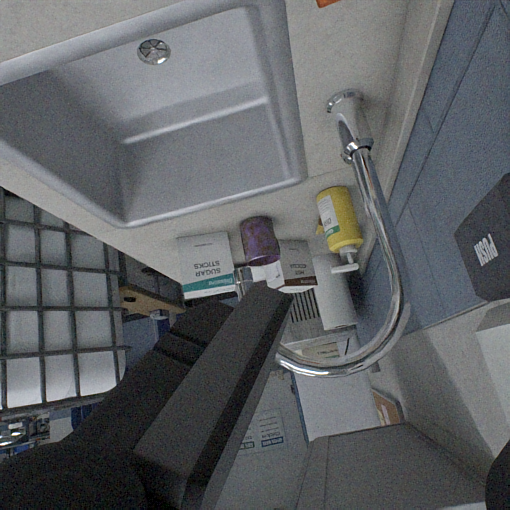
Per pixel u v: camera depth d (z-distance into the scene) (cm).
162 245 97.7
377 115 62.8
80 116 73.4
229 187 80.4
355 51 49.0
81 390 201.7
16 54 40.4
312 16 42.9
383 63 51.9
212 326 5.7
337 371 47.4
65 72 67.5
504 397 24.1
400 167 68.7
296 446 503.7
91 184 71.8
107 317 220.3
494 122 36.0
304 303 152.2
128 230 85.7
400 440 104.8
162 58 69.3
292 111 57.5
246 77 76.7
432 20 38.8
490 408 54.5
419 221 65.5
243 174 80.5
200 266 93.0
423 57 43.3
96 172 74.7
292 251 111.4
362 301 177.9
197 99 79.9
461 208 47.8
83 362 201.7
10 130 53.5
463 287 53.4
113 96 74.8
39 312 192.2
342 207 82.6
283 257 108.6
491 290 24.1
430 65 44.7
